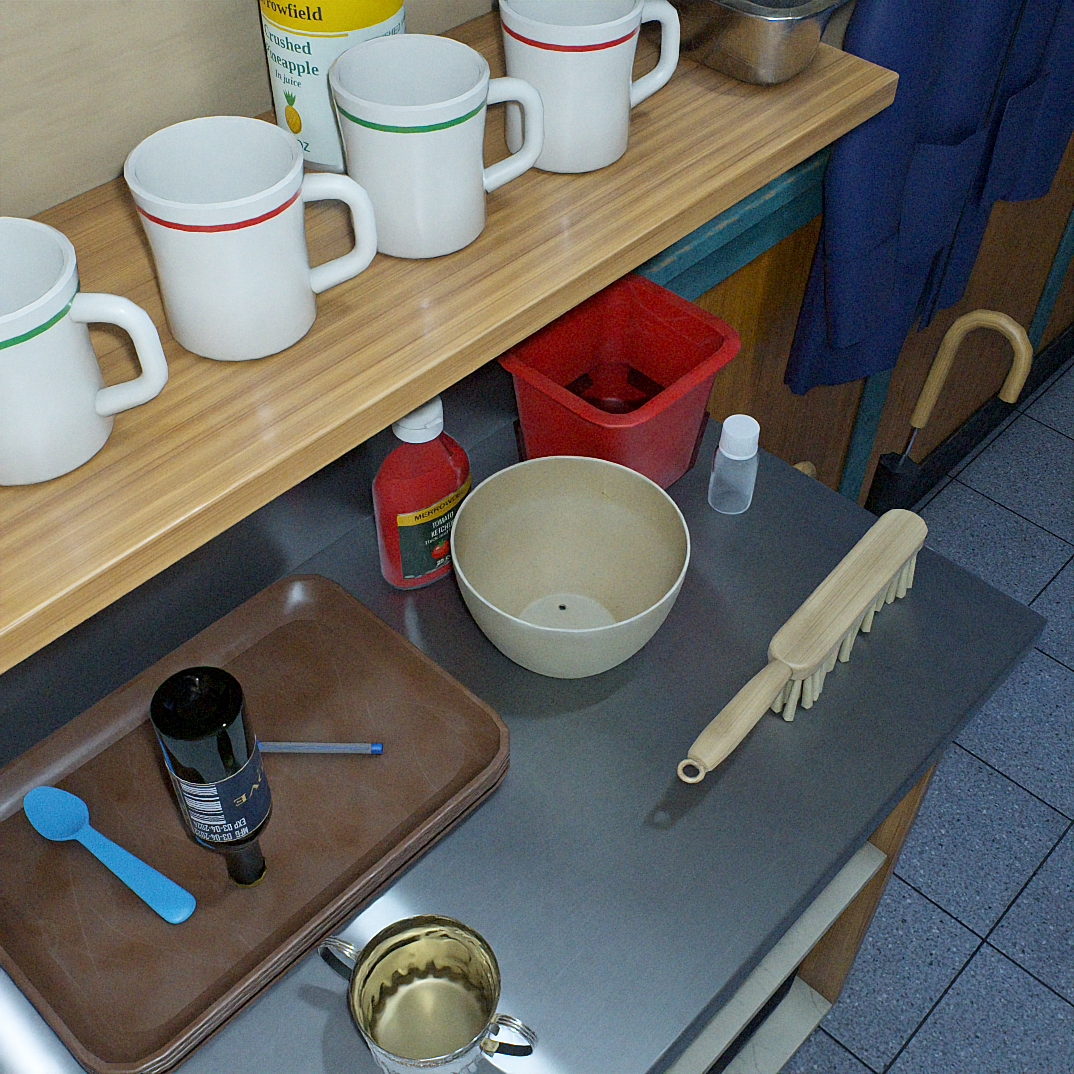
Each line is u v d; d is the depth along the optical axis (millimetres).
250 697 982
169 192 657
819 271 1466
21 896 866
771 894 905
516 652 956
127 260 729
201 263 622
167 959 838
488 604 925
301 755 947
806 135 844
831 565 1120
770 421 1730
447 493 1035
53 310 553
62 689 967
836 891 1358
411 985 851
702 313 1112
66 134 750
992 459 2537
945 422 2343
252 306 645
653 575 1038
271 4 732
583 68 746
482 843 928
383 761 945
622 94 777
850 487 2103
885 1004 1777
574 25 804
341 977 858
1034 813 1989
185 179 662
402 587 1093
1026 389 2619
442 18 923
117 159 784
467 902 896
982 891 1897
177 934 850
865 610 999
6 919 851
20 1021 833
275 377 661
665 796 958
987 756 2059
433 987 851
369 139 680
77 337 578
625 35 743
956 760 2053
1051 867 1926
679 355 1143
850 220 1301
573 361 1163
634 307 1154
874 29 1162
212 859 888
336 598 1033
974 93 1344
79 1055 775
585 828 938
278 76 766
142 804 916
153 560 591
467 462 1044
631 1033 835
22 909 859
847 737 997
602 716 1006
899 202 1339
